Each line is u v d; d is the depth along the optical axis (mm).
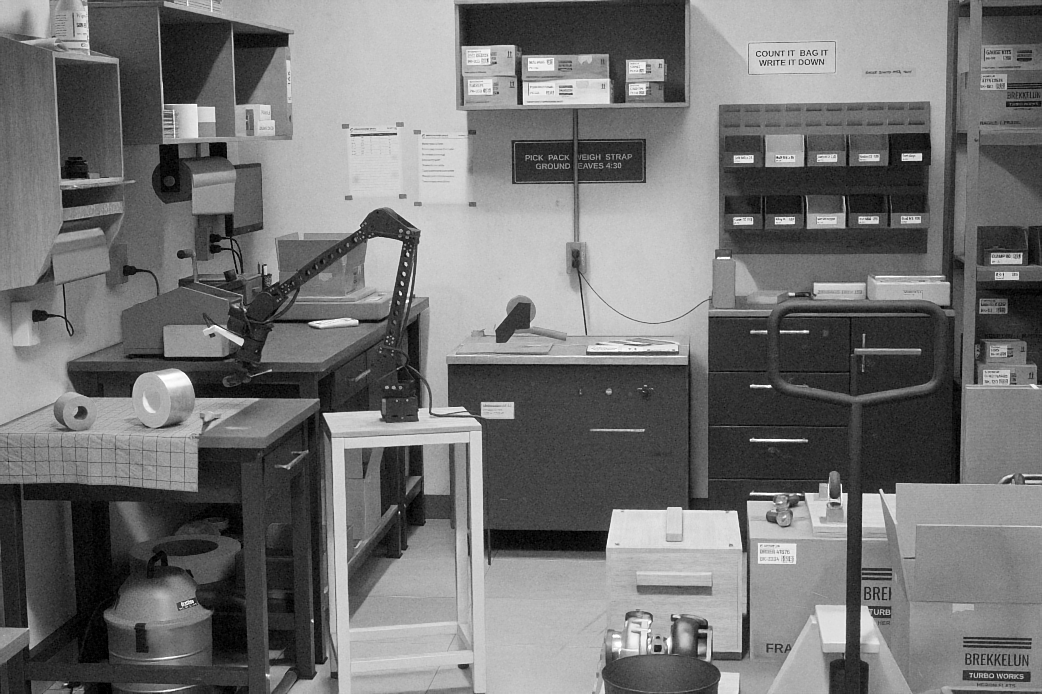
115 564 5172
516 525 5940
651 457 5850
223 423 4282
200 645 4435
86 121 4614
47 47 4161
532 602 5422
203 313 4532
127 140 4675
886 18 6146
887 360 5808
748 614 4558
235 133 5372
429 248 6461
